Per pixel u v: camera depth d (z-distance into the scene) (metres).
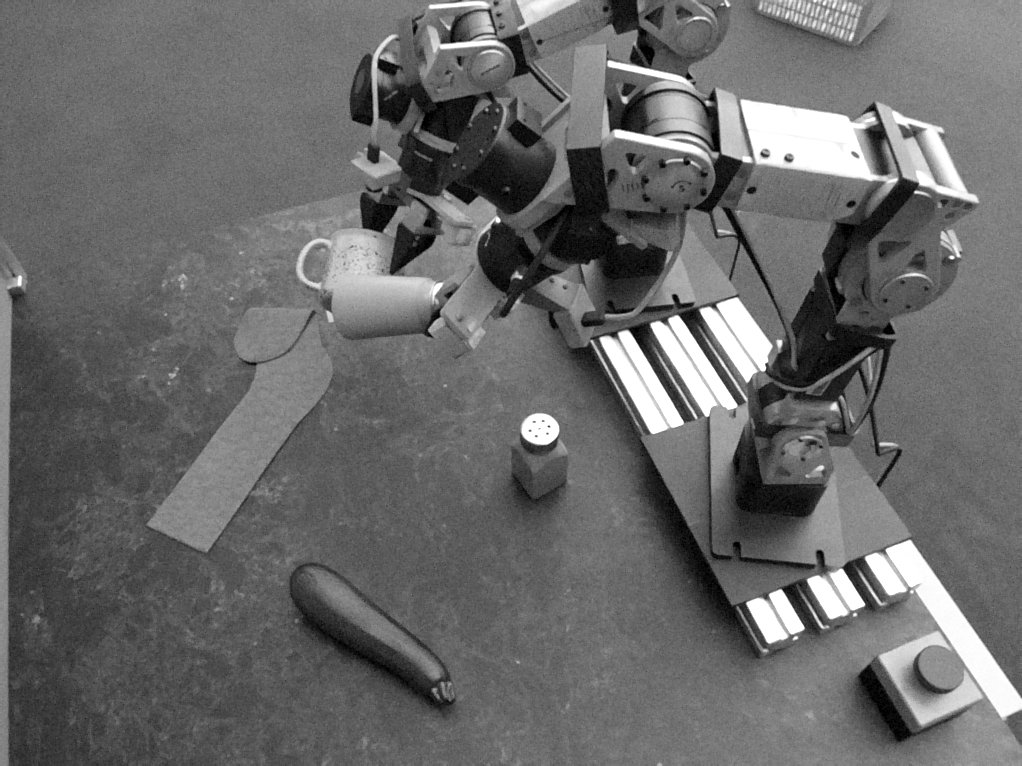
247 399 0.989
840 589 0.792
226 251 1.148
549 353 1.028
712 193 0.513
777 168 0.497
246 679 0.790
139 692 0.783
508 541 0.874
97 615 0.830
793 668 0.787
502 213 0.554
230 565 0.862
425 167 0.836
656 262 1.010
